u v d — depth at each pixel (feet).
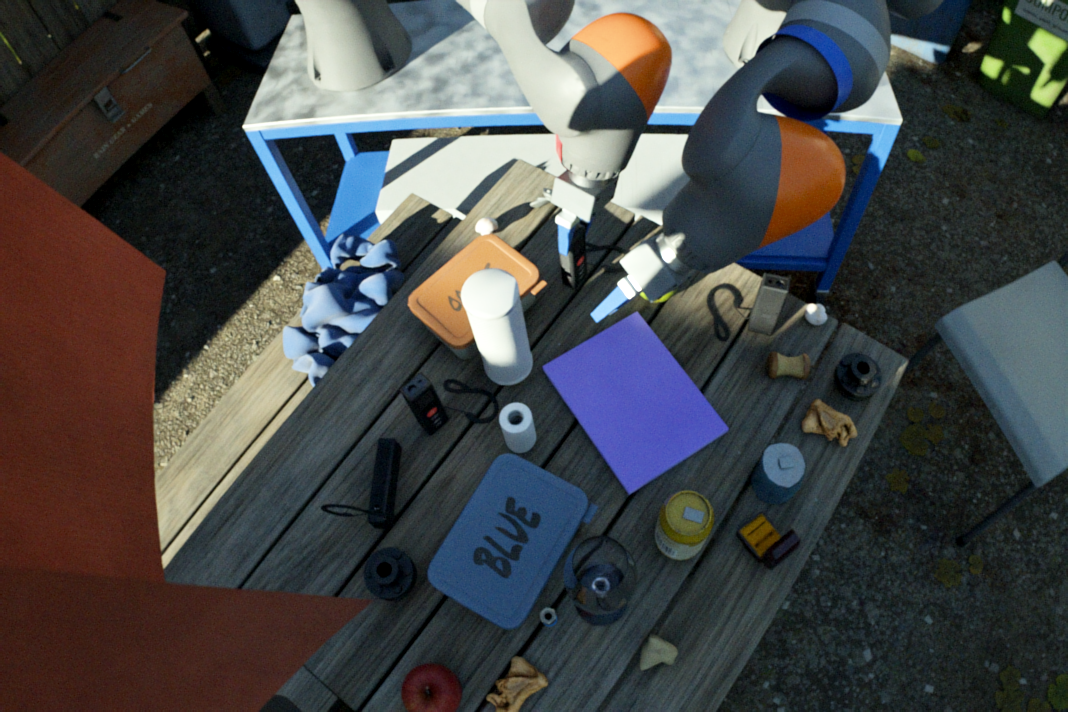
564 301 3.679
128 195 7.914
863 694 4.814
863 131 4.330
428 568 2.875
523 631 2.973
